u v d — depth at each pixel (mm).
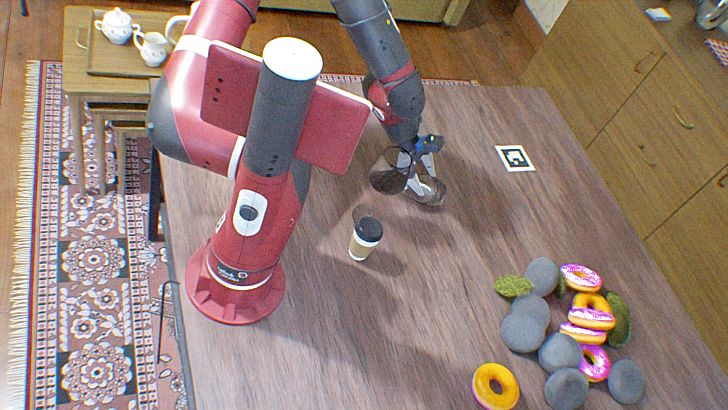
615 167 2548
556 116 2010
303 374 1201
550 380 1296
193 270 1256
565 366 1329
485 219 1616
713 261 2139
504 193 1701
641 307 1590
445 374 1295
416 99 1264
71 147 2218
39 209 2027
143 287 1970
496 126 1879
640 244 1743
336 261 1391
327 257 1390
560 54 2829
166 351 1864
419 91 1261
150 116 1041
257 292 1215
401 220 1526
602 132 2608
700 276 2190
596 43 2617
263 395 1151
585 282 1492
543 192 1754
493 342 1382
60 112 2300
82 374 1748
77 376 1740
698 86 2154
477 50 3446
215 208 1380
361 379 1231
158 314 1929
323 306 1308
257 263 1129
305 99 857
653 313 1589
